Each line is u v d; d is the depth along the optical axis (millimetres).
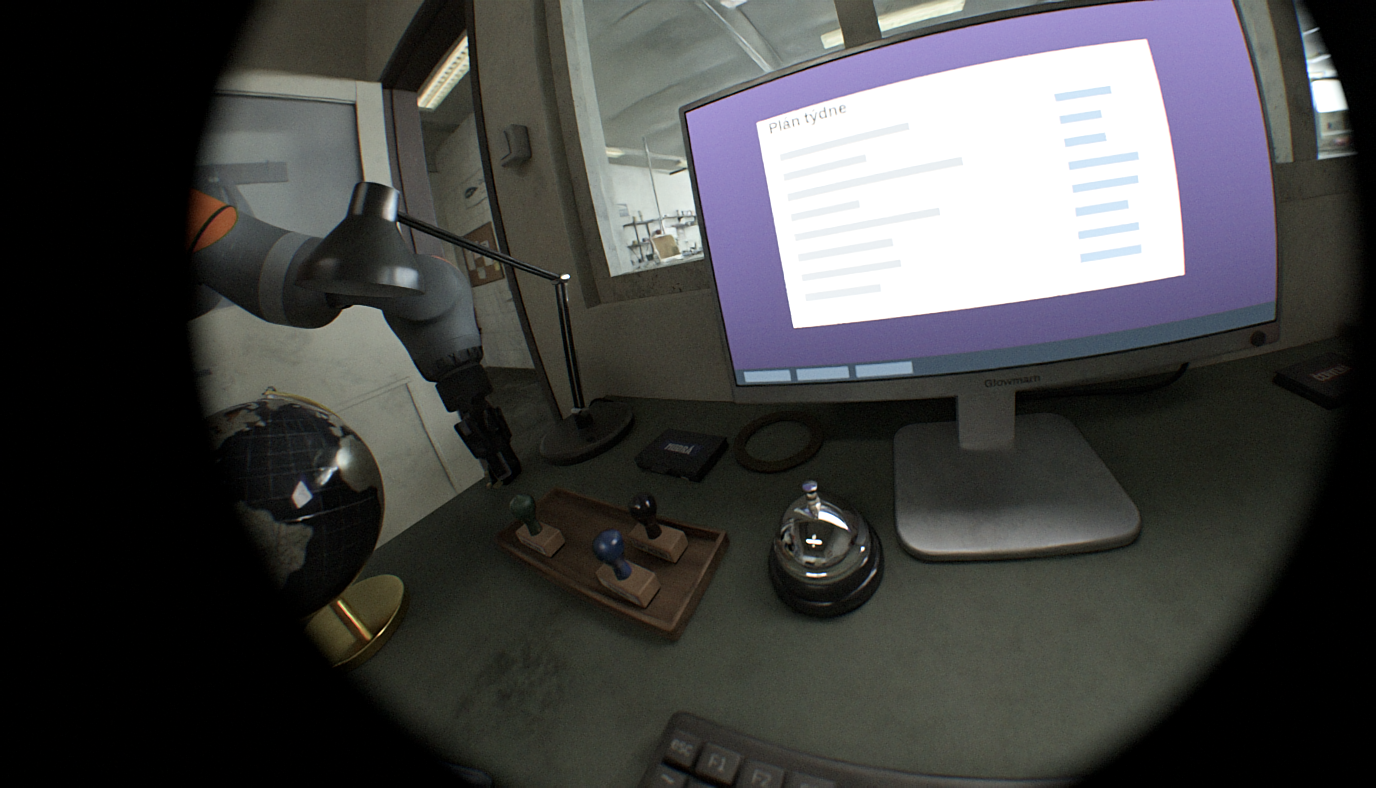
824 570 200
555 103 625
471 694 132
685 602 208
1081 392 346
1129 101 176
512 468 406
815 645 176
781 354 288
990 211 220
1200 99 155
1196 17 145
